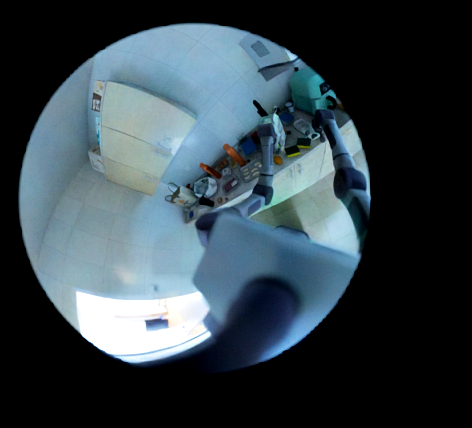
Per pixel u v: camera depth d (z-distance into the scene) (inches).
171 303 82.88
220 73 12.15
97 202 28.47
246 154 28.01
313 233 19.86
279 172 18.98
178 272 37.02
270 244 3.16
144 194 45.96
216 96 19.14
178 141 23.52
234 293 3.35
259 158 25.19
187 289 34.17
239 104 20.45
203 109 23.43
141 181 37.05
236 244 4.67
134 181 36.66
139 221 38.36
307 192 26.25
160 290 27.83
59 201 14.95
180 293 31.32
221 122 27.31
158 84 14.72
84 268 14.43
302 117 11.07
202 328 35.58
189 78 14.09
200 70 11.76
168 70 11.15
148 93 11.62
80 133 16.11
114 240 27.69
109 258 23.09
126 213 35.94
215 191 39.50
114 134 17.93
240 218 5.43
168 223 47.26
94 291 12.34
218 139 33.67
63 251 10.81
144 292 23.85
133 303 95.53
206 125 28.71
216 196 39.03
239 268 3.90
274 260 2.70
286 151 16.46
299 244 2.11
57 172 11.63
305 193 27.15
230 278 4.01
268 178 12.86
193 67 10.89
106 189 33.32
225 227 5.76
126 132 18.57
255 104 16.29
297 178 21.08
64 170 15.11
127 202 38.29
